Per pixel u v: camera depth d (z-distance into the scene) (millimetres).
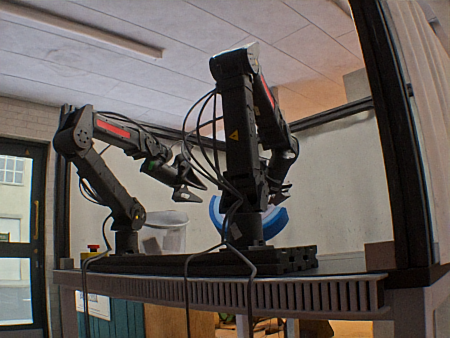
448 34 2279
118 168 1372
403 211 384
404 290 373
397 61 428
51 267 3195
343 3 2235
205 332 2292
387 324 1457
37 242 3304
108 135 891
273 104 856
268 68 3140
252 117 692
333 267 552
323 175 1470
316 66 3130
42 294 3182
